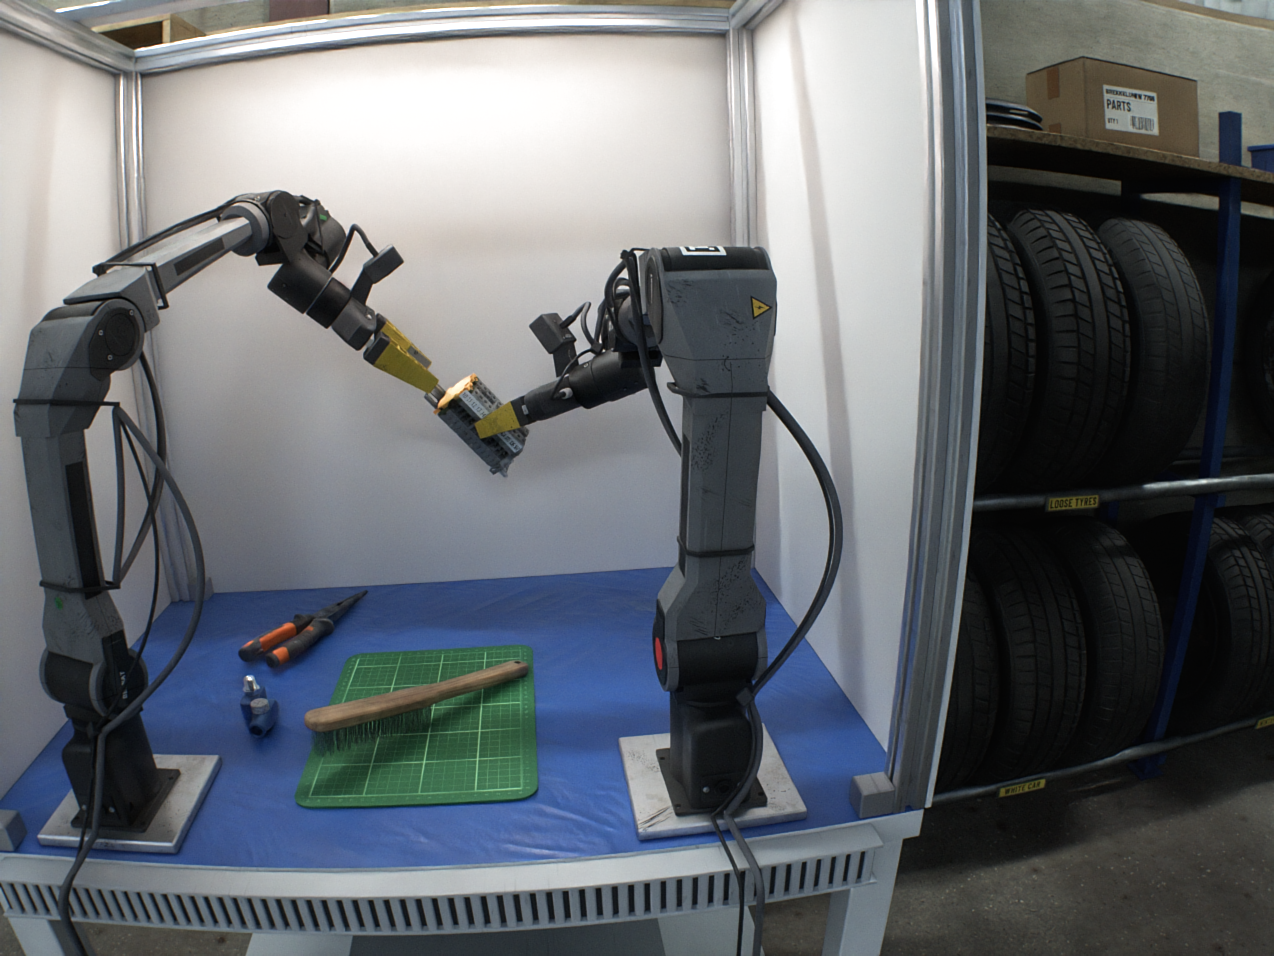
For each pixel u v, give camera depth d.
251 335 1.040
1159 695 1.783
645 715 0.819
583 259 1.072
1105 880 1.493
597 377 0.912
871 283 0.713
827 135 0.779
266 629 1.014
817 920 1.507
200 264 0.692
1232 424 2.084
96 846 0.576
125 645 0.601
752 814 0.642
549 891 0.583
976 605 1.526
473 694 0.858
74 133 0.804
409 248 1.039
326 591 1.137
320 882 0.578
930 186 0.526
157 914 0.555
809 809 0.661
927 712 0.622
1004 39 1.721
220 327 1.030
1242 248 1.936
